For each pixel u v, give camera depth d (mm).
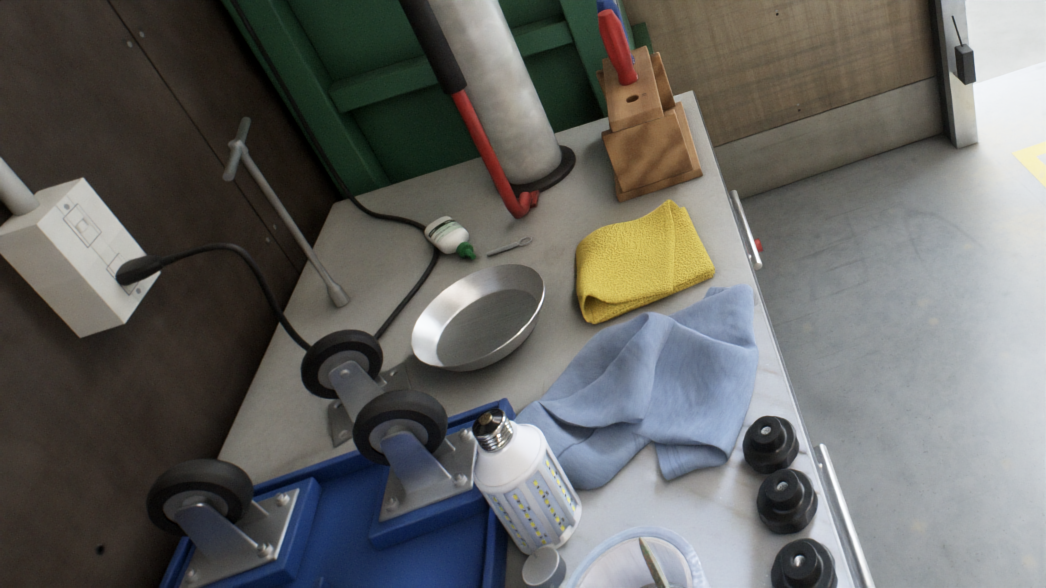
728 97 2169
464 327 876
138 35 915
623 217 1015
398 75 1198
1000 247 1942
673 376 754
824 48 2172
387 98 1210
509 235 1037
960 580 1305
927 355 1710
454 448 712
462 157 1326
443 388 823
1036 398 1564
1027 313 1749
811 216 2204
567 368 786
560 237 1008
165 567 726
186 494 635
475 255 1000
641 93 1036
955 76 2204
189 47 1004
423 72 1205
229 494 641
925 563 1340
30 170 713
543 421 701
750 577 584
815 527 606
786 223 2202
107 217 733
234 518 654
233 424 845
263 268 1016
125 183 823
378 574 646
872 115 2314
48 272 677
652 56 1168
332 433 798
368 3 1175
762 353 767
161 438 768
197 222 917
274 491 718
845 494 1478
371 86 1195
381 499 685
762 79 2169
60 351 687
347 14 1175
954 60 2179
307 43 1170
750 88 2173
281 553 660
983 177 2188
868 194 2233
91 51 833
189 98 973
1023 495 1404
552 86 1308
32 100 739
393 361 875
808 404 1668
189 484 627
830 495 700
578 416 714
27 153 715
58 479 649
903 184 2238
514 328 856
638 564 572
